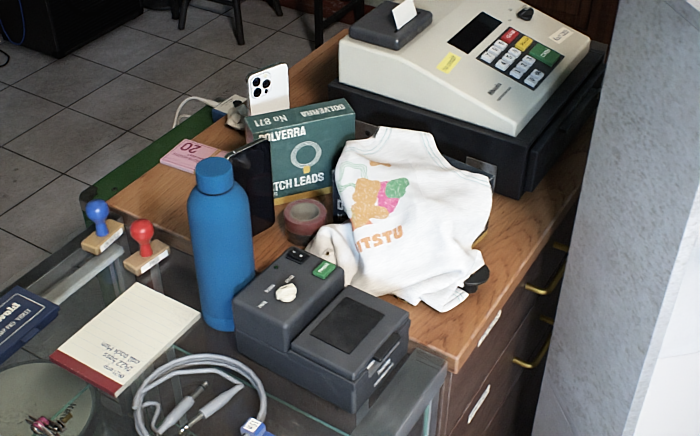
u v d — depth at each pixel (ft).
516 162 3.986
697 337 4.007
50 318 3.496
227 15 12.467
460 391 3.731
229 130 4.628
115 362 3.305
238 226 3.157
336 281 3.279
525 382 4.971
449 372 3.474
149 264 3.733
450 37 4.281
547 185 4.220
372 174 3.665
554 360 3.888
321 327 3.157
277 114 3.943
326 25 11.129
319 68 5.154
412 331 3.458
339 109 3.973
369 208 3.625
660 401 3.851
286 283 3.241
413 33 4.186
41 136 10.001
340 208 3.866
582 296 3.500
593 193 3.281
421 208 3.520
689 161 2.607
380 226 3.590
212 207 3.091
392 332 3.149
